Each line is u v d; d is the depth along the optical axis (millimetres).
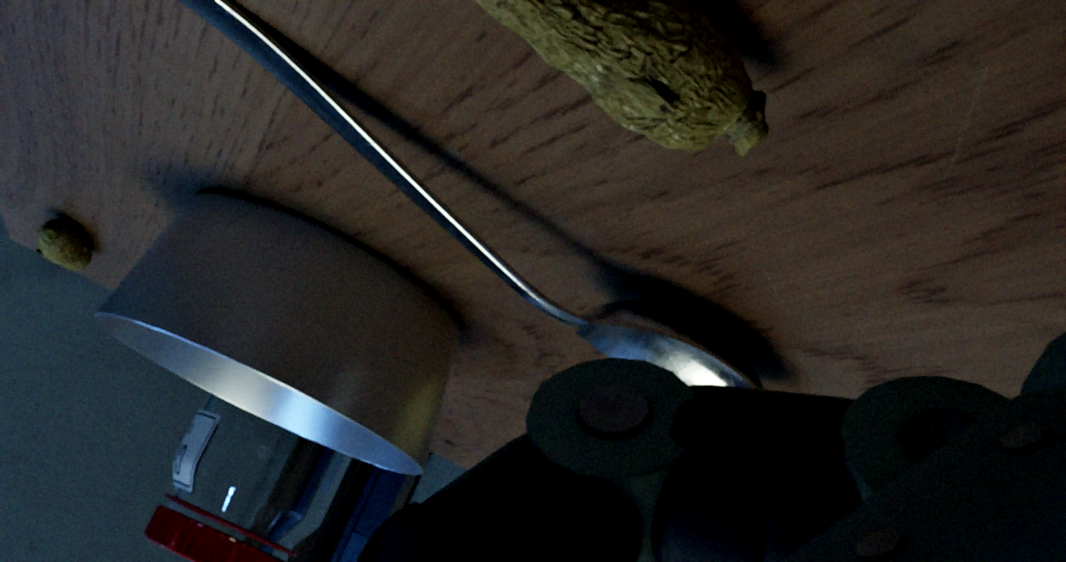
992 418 55
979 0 134
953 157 166
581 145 215
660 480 73
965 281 200
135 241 484
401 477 2977
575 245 265
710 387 80
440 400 368
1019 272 189
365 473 3000
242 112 278
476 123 226
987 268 193
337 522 3011
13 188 490
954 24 140
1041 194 166
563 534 71
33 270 3256
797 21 152
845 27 149
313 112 258
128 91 301
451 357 372
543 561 70
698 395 78
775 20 154
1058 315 197
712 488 73
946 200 178
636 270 264
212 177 342
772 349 274
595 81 154
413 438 349
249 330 320
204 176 345
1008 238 181
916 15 141
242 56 245
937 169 171
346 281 333
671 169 208
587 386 80
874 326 235
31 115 365
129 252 513
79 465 3226
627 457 74
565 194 240
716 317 270
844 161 180
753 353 282
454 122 230
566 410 78
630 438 75
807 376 281
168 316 323
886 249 202
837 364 265
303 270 330
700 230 228
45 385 3223
